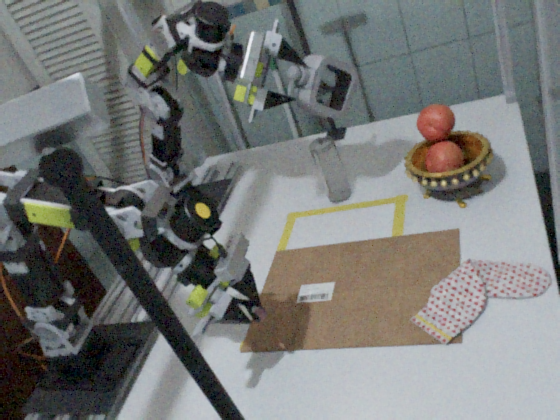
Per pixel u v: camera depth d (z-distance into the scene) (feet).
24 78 6.705
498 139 4.355
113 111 6.780
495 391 2.645
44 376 3.772
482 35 6.073
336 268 3.786
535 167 6.908
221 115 7.558
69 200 1.174
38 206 2.715
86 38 6.252
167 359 3.678
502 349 2.817
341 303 3.493
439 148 3.866
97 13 5.986
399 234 3.853
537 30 0.706
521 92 6.361
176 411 3.277
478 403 2.627
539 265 3.174
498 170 4.033
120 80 6.457
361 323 3.294
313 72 3.544
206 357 3.558
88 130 1.098
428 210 3.953
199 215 2.647
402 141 4.871
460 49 6.224
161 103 4.066
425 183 3.775
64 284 3.403
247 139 7.701
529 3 5.761
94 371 3.585
